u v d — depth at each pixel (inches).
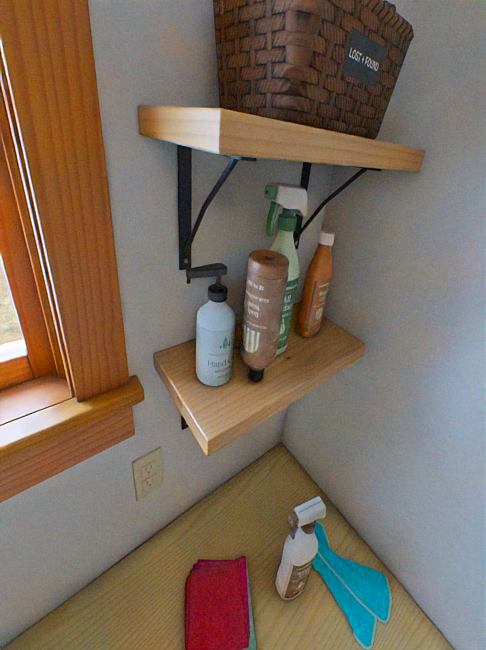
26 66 11.73
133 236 17.77
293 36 11.65
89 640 24.02
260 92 13.60
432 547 26.34
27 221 15.93
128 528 27.84
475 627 24.55
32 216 14.23
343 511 34.78
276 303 17.27
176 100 16.46
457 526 24.16
